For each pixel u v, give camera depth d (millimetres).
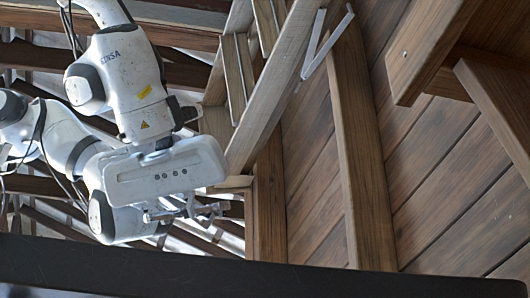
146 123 981
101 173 1065
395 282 555
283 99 1663
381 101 1347
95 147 1414
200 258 537
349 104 1364
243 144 1808
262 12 1559
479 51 545
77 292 506
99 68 994
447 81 535
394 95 570
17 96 1454
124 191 1048
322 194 1660
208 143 989
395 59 573
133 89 975
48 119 1432
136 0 2378
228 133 2132
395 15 1301
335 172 1581
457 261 963
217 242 6724
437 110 1090
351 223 1214
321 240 1614
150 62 981
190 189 1019
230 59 1857
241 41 1890
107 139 6158
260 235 1898
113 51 964
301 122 1905
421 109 1153
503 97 491
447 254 998
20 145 1508
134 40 967
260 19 1547
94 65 1003
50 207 7804
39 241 521
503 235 842
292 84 1607
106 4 1093
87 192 4102
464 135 989
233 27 1888
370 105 1374
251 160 1933
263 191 1980
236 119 1748
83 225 7791
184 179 1016
